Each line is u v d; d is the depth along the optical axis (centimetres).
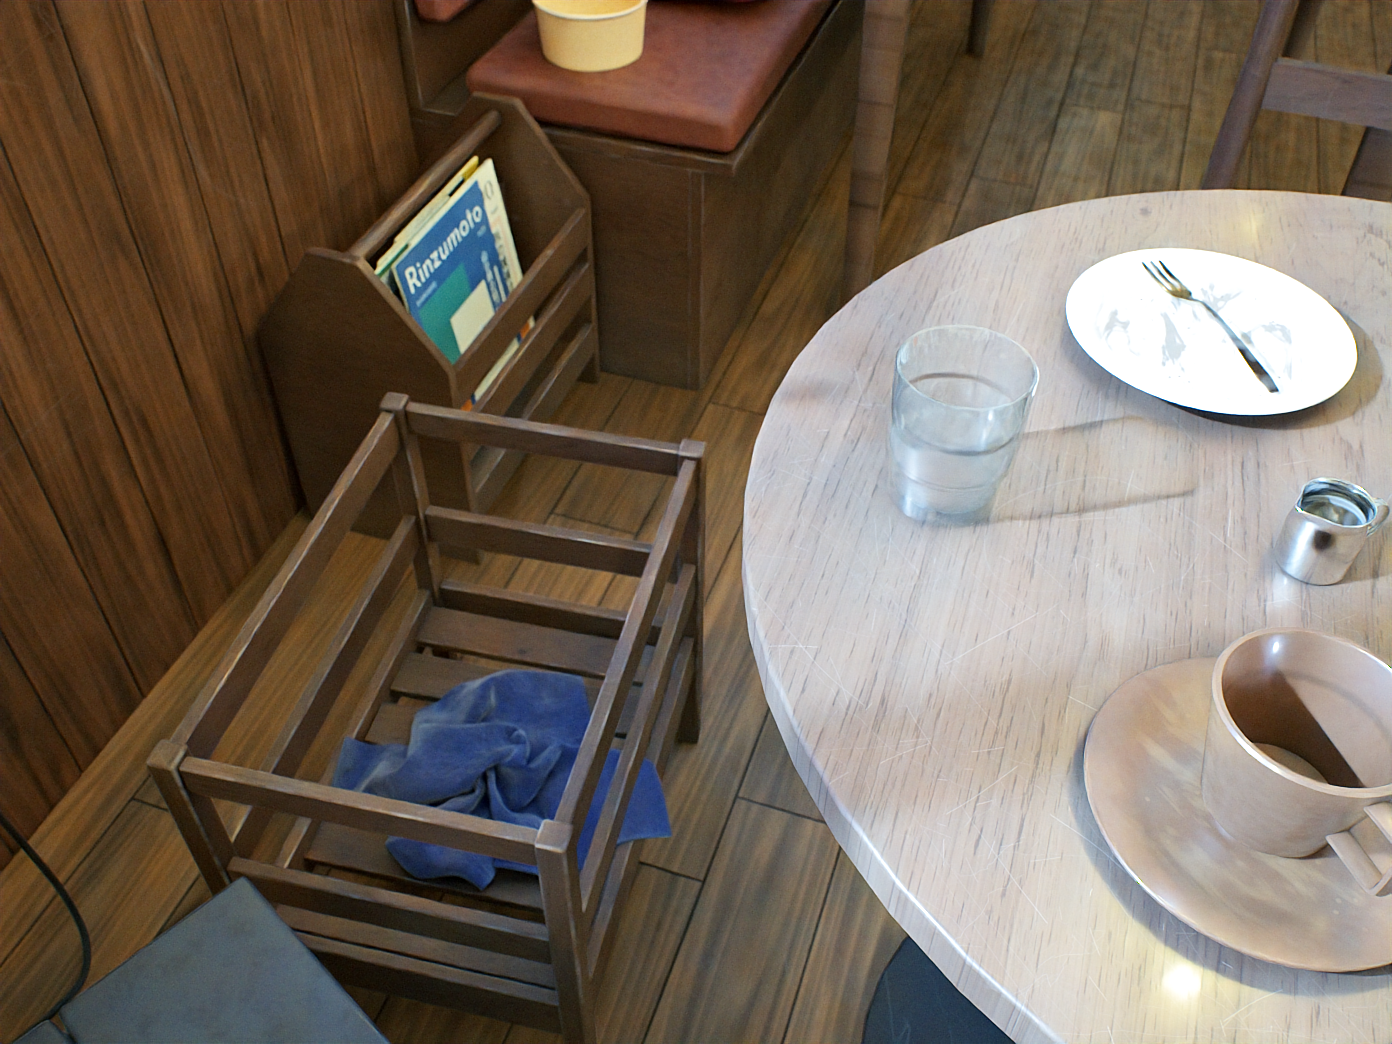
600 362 185.3
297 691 143.3
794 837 130.5
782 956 121.1
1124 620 58.9
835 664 56.8
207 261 134.6
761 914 124.3
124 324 124.7
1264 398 69.4
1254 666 49.5
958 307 77.0
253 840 100.5
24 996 117.4
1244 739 45.2
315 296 135.5
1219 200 86.6
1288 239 83.1
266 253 144.2
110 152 117.6
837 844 130.0
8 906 123.9
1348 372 70.0
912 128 242.0
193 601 146.5
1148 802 50.9
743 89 158.1
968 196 224.0
